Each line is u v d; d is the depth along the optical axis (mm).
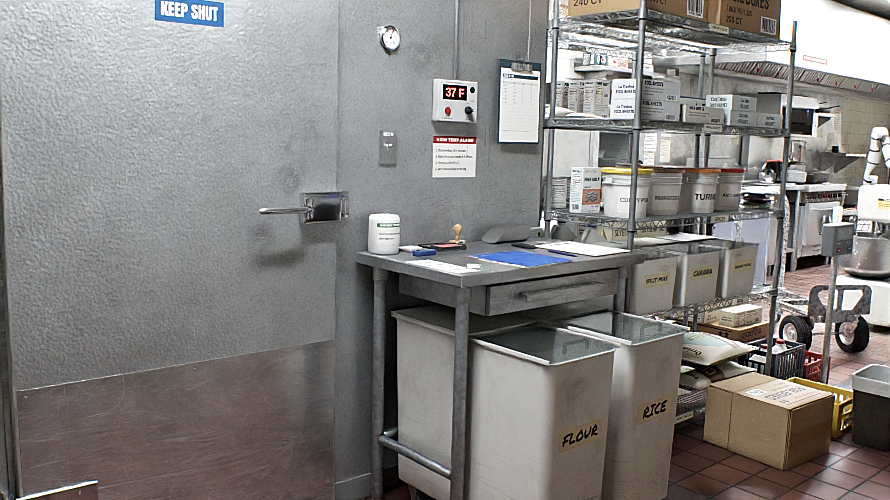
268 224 2400
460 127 2920
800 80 8939
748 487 2982
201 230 2263
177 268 2229
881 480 3056
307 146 2456
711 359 3541
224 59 2246
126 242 2126
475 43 2919
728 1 3294
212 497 2381
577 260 2609
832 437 3510
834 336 5431
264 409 2464
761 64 8218
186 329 2268
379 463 2740
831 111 10027
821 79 9248
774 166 8984
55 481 2071
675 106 3080
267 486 2503
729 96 3354
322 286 2553
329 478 2658
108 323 2120
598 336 2488
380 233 2596
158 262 2191
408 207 2807
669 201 3234
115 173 2086
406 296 2849
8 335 1964
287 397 2514
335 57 2483
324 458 2635
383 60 2663
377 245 2604
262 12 2304
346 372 2716
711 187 3378
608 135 6324
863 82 9933
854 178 10745
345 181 2622
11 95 1898
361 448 2797
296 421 2546
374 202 2708
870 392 3360
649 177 3075
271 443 2495
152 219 2166
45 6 1923
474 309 2422
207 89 2224
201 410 2325
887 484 3019
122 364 2157
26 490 2024
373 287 2748
